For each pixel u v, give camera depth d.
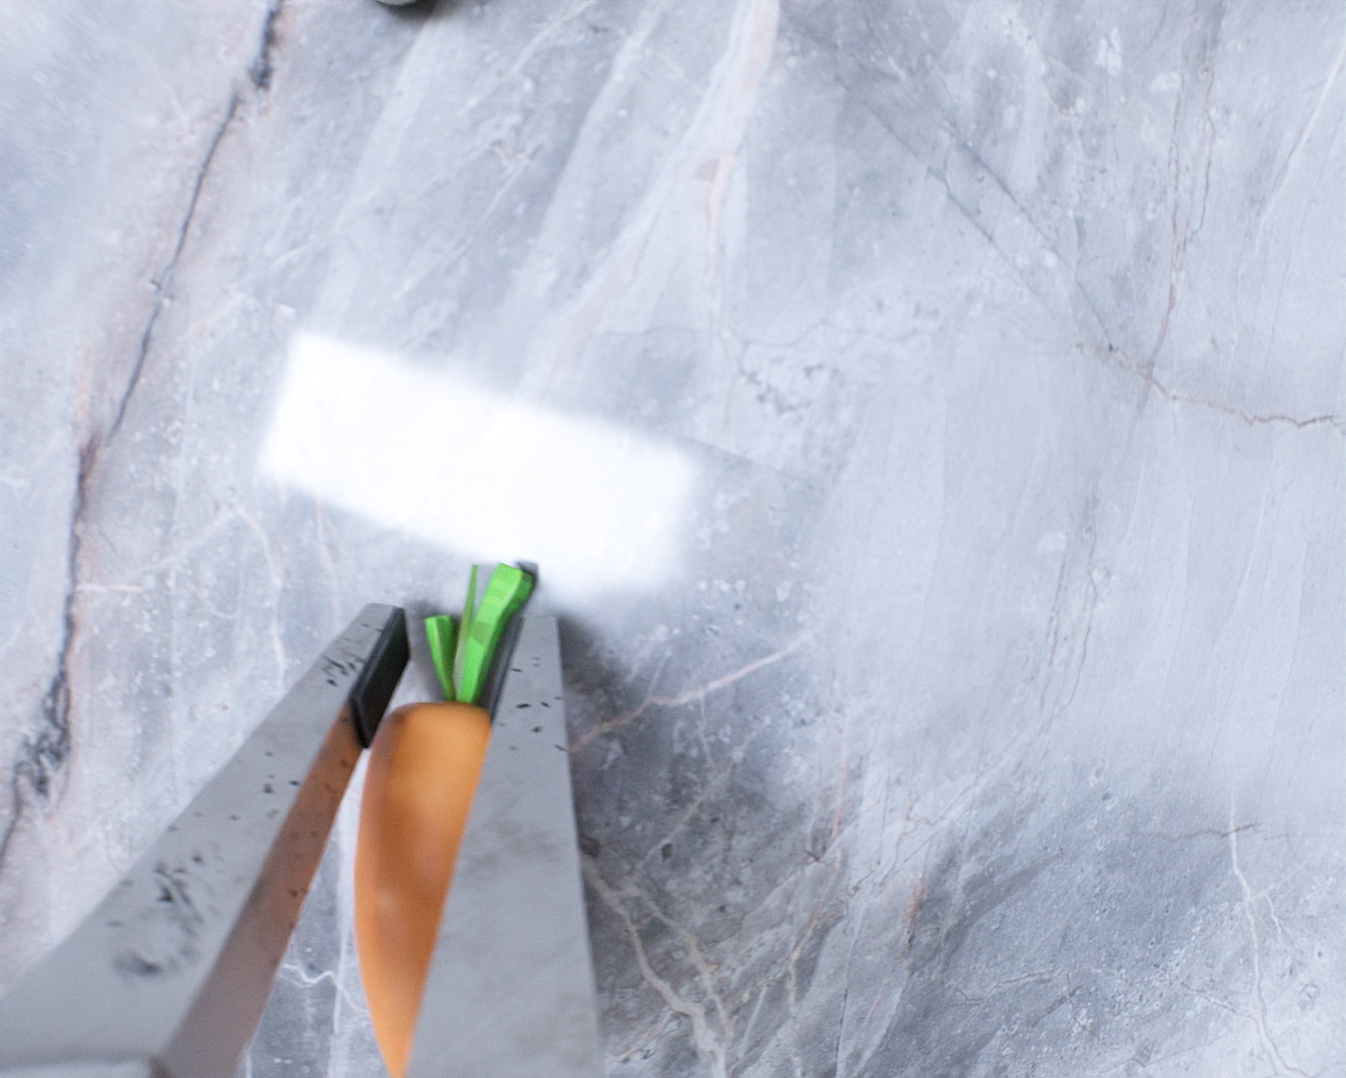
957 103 0.168
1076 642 0.176
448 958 0.090
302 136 0.174
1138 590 0.175
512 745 0.130
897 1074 0.186
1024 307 0.171
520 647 0.156
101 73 0.174
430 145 0.173
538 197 0.173
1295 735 0.176
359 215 0.175
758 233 0.172
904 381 0.174
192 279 0.177
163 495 0.182
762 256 0.173
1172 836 0.179
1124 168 0.167
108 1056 0.070
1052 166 0.168
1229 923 0.180
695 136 0.171
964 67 0.167
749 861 0.182
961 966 0.183
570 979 0.089
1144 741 0.177
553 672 0.149
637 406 0.176
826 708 0.179
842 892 0.182
